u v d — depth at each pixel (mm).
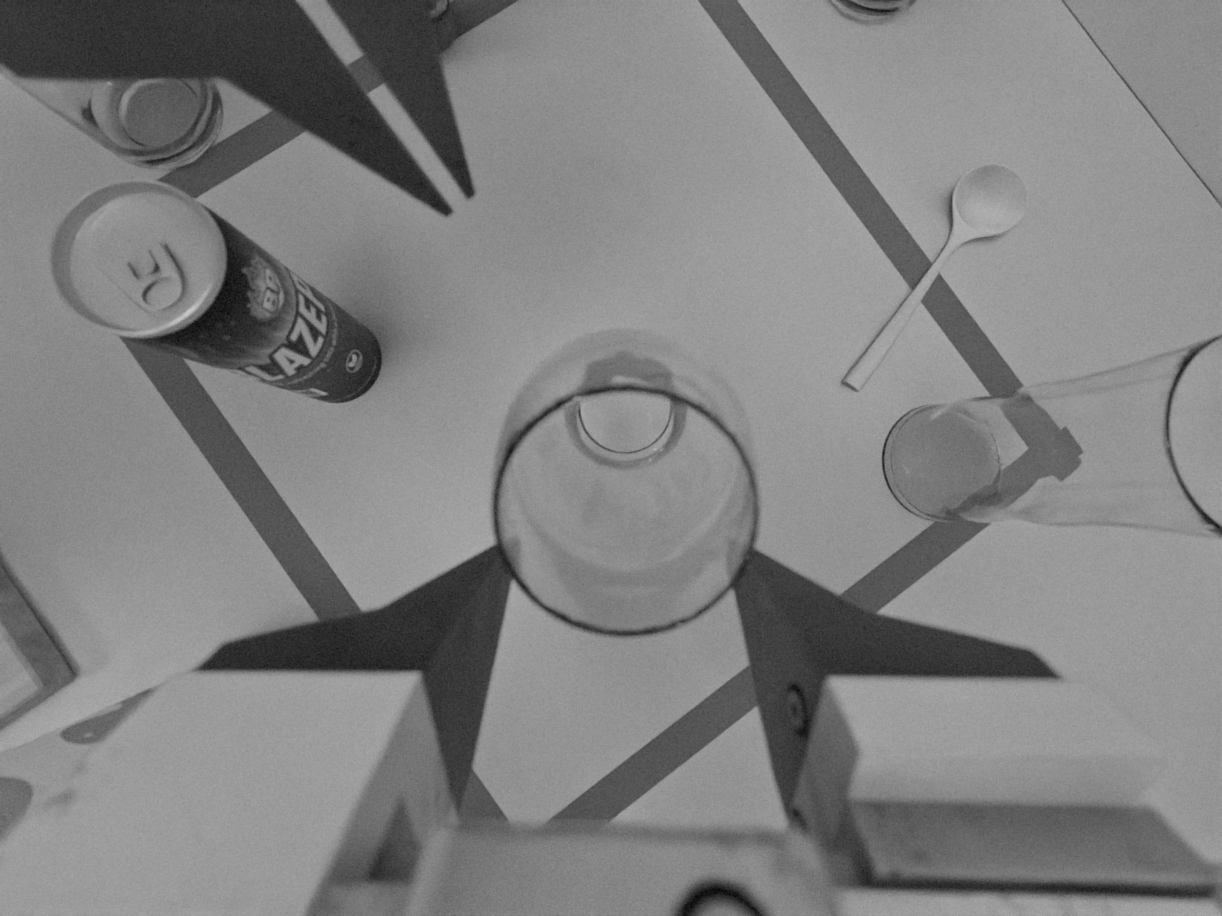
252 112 278
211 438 265
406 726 65
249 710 64
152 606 258
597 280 282
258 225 274
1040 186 300
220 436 265
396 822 62
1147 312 297
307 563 263
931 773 59
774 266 288
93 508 259
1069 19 308
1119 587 285
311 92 82
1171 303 299
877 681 67
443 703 78
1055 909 53
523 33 290
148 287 154
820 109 296
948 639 78
